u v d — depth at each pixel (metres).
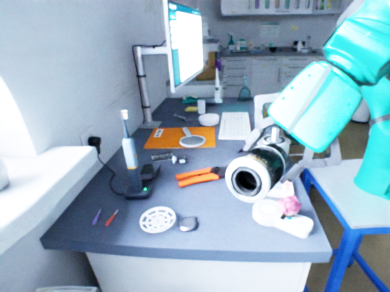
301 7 3.221
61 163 0.539
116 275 0.667
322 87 0.322
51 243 0.585
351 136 2.890
